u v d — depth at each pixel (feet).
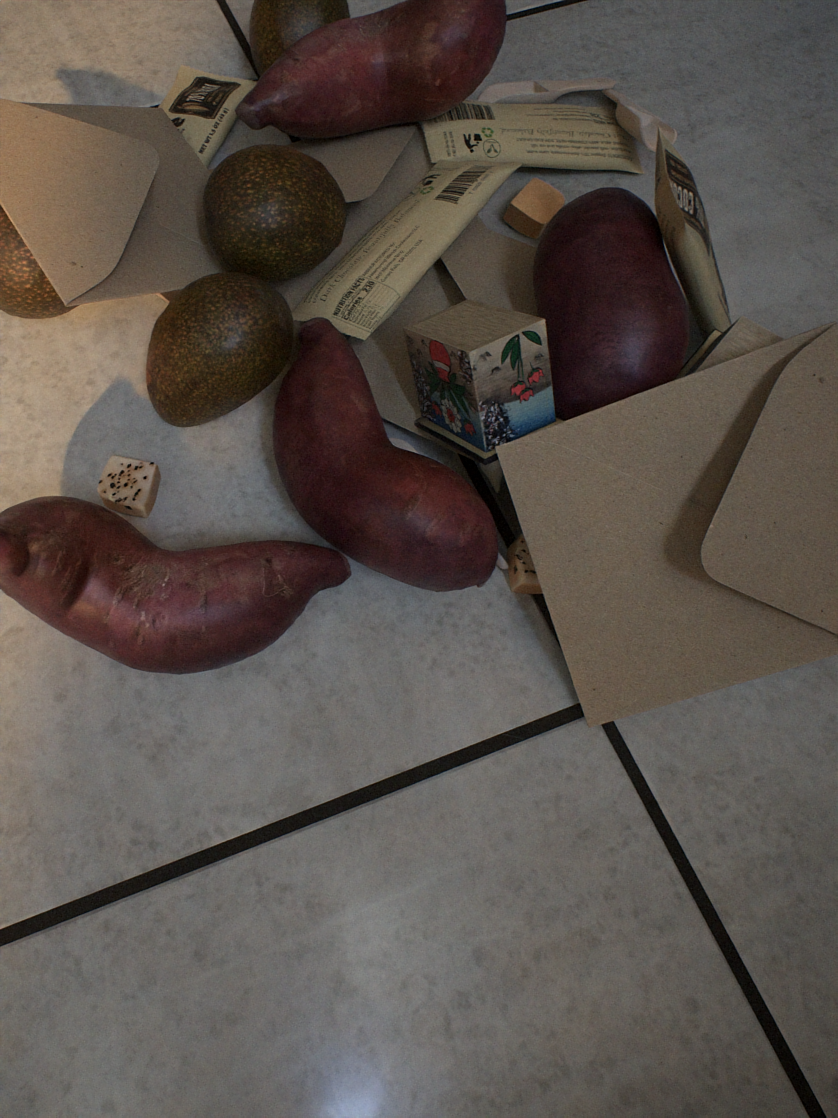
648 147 1.544
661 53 1.819
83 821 1.155
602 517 1.126
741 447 1.088
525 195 1.556
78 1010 1.057
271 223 1.254
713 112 1.740
